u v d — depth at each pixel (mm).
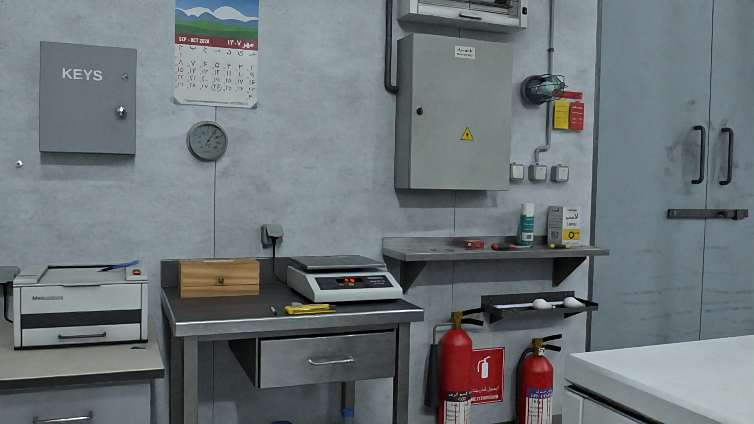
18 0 2153
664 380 1255
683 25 3302
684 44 3310
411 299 2744
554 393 3041
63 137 2143
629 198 3222
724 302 3503
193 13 2361
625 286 3240
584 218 3055
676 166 3327
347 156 2609
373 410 2704
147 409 1728
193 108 2381
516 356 2952
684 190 3355
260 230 2494
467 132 2621
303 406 2591
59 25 2203
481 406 2896
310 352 1972
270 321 1891
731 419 1050
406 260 2462
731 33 3430
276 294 2267
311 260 2307
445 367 2694
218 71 2404
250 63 2446
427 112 2553
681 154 3336
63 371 1647
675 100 3304
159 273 2365
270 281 2495
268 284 2475
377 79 2640
